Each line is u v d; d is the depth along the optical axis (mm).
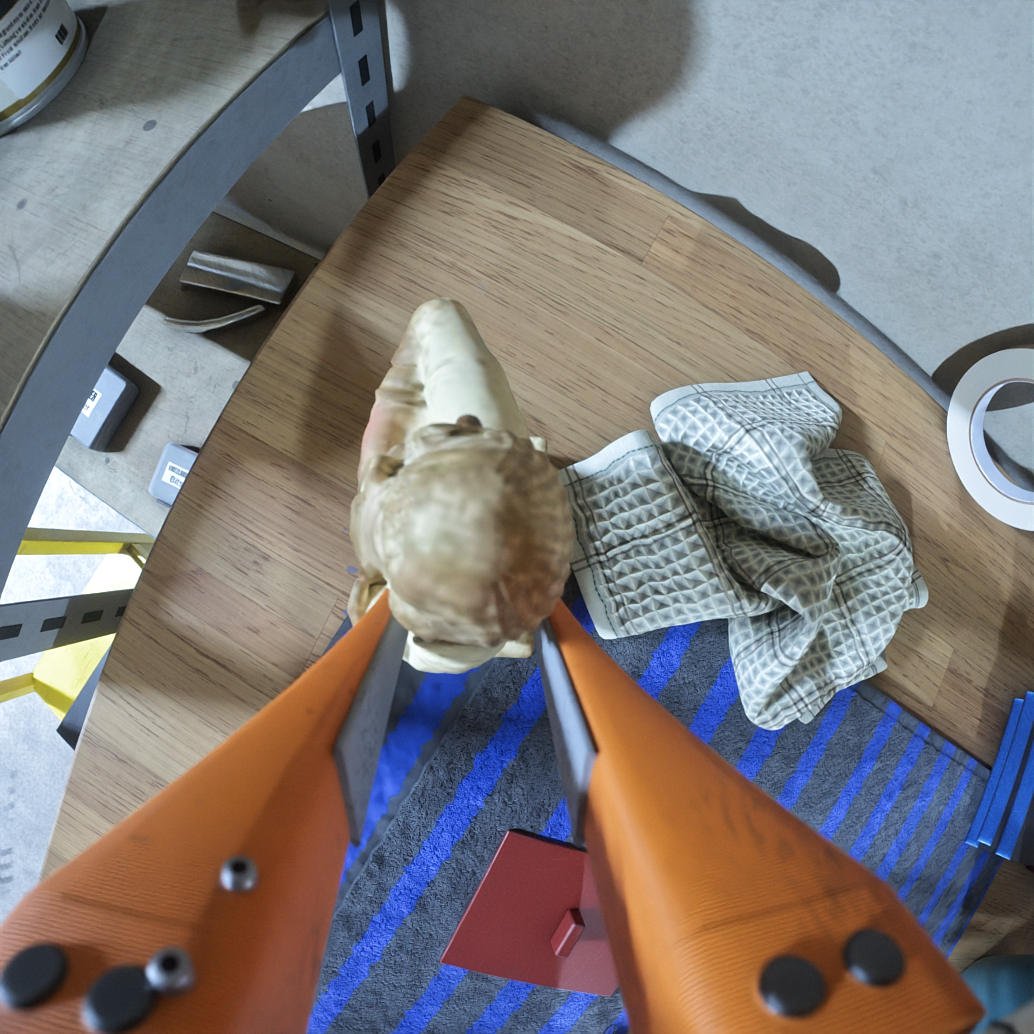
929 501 280
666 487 210
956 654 279
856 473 245
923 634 274
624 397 249
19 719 880
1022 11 95
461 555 54
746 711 220
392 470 67
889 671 267
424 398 104
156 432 534
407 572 57
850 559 228
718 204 273
